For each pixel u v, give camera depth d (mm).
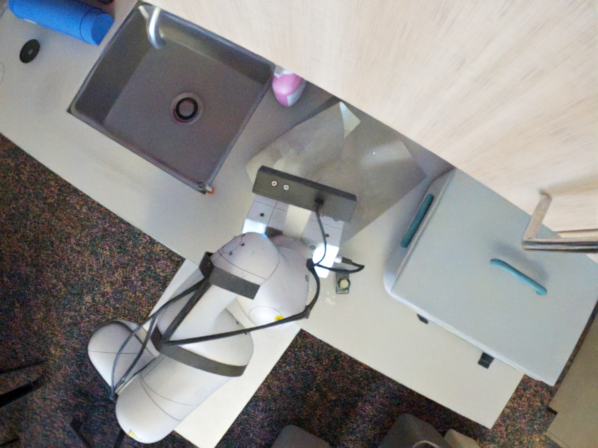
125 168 885
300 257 565
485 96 192
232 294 492
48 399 1768
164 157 1047
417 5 156
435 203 715
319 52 251
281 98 840
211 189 855
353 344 871
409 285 698
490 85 181
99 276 1787
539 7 116
